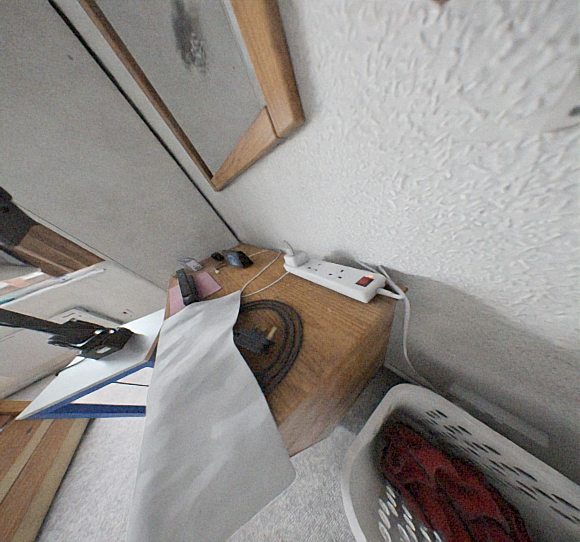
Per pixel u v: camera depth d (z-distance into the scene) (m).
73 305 1.331
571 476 0.356
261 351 0.187
